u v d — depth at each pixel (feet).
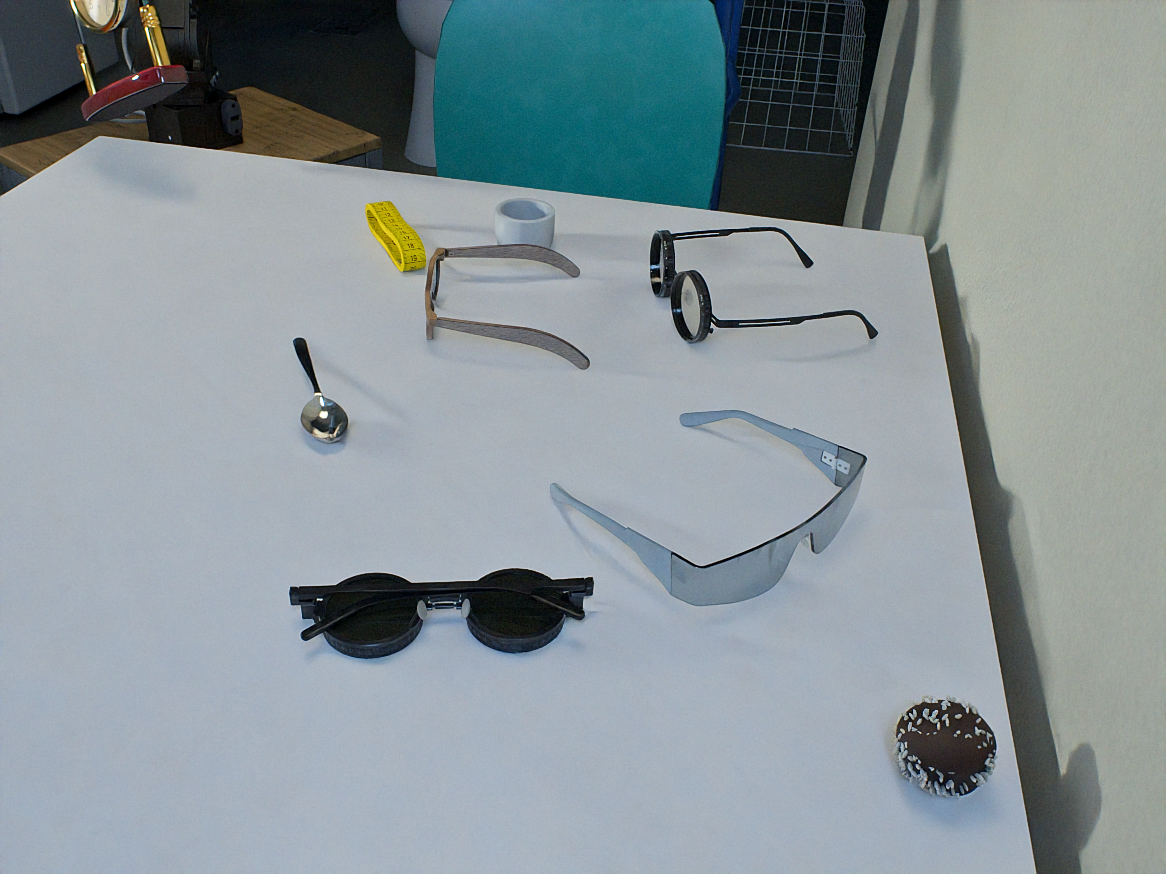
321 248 2.870
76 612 1.745
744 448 2.216
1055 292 1.990
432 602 1.787
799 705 1.663
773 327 2.641
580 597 1.776
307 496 2.017
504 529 1.969
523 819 1.473
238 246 2.855
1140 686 1.370
